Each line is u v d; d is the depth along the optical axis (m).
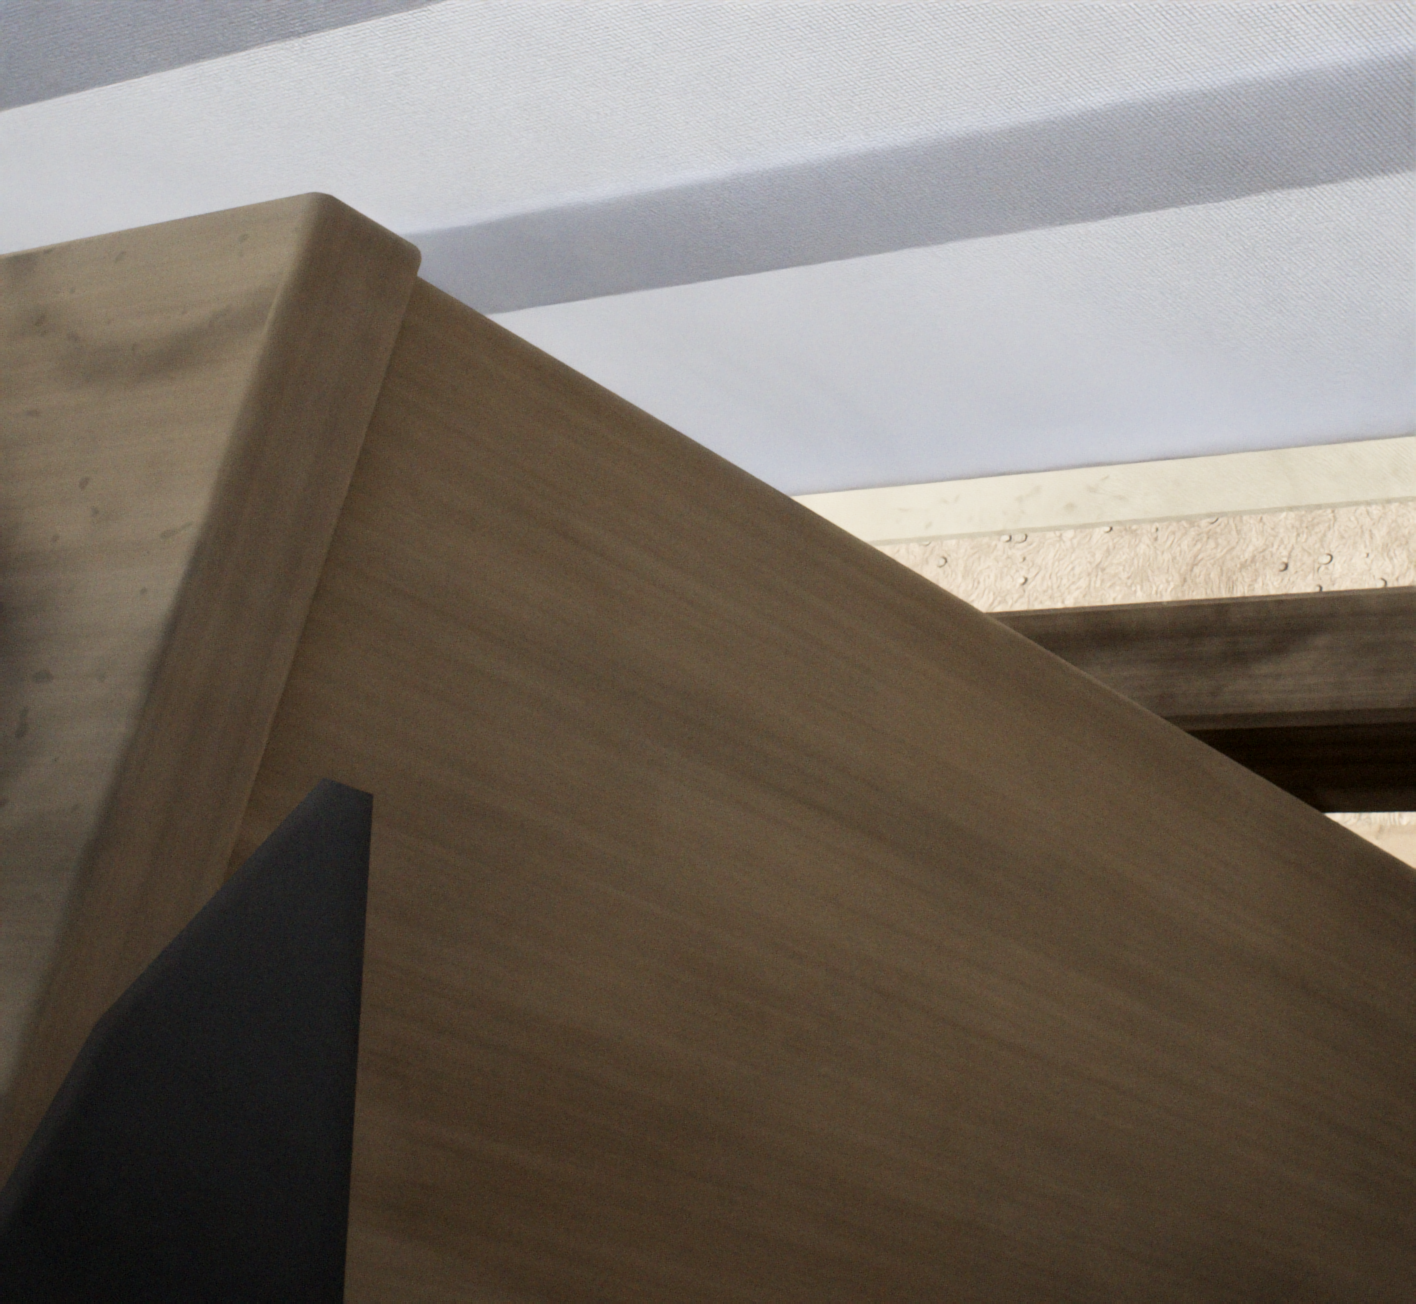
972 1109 0.392
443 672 0.327
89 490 0.311
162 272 0.326
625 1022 0.340
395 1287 0.305
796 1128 0.362
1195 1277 0.429
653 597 0.358
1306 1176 0.459
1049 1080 0.408
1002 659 0.417
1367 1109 0.479
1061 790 0.423
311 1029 0.068
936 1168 0.383
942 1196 0.383
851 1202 0.368
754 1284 0.350
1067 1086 0.411
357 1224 0.303
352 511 0.320
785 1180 0.358
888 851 0.387
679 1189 0.343
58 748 0.289
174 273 0.325
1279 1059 0.459
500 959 0.326
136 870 0.280
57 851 0.280
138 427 0.312
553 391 0.350
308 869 0.075
